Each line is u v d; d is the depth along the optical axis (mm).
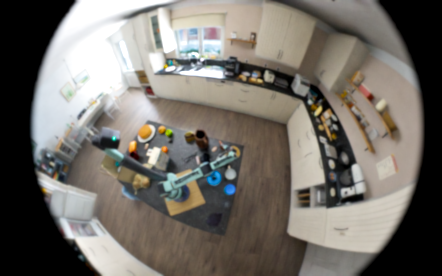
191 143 997
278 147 2069
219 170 860
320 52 1288
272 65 1929
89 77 1312
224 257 805
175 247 814
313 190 986
